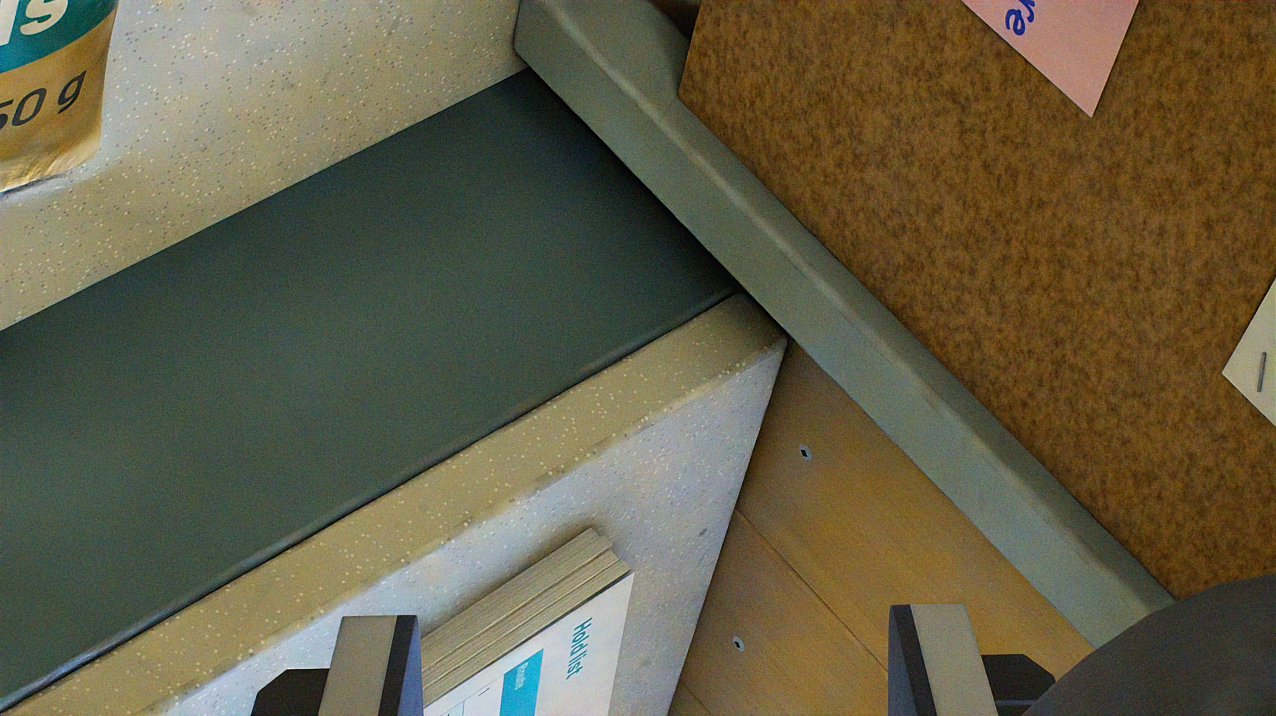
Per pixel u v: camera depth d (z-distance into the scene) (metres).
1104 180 0.712
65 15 0.668
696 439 0.903
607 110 0.858
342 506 0.835
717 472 0.935
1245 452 0.717
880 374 0.809
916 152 0.767
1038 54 0.709
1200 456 0.732
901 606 0.265
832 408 0.908
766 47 0.798
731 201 0.828
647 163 0.854
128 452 0.835
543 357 0.877
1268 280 0.682
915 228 0.782
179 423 0.843
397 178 0.910
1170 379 0.727
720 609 1.024
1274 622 0.082
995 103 0.732
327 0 0.805
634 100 0.845
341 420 0.853
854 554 0.938
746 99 0.817
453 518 0.838
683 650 1.037
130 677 0.792
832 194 0.805
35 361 0.848
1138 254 0.715
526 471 0.852
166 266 0.876
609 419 0.867
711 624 1.035
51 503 0.821
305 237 0.890
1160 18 0.671
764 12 0.792
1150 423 0.741
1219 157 0.676
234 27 0.785
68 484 0.825
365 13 0.822
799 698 1.009
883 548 0.922
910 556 0.912
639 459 0.884
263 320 0.870
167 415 0.844
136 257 0.833
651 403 0.873
